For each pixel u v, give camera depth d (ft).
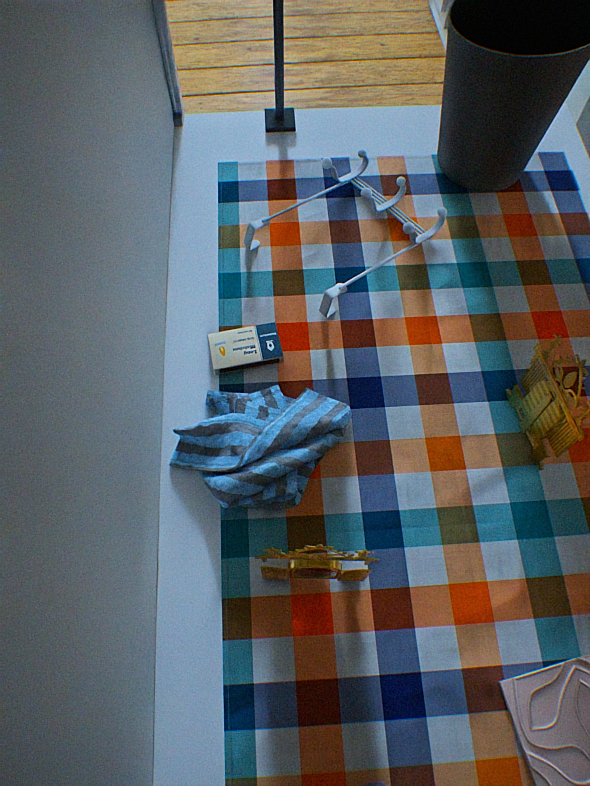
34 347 1.433
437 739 2.416
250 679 2.517
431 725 2.439
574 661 2.512
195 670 2.535
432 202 3.671
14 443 1.293
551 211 3.647
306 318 3.301
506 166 3.506
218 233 3.561
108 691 1.855
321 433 2.868
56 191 1.633
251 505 2.798
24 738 1.234
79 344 1.780
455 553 2.749
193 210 3.643
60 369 1.607
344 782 2.349
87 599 1.717
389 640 2.586
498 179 3.604
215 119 3.995
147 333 2.792
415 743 2.410
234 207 3.650
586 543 2.765
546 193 3.711
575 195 3.707
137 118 2.772
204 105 7.722
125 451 2.266
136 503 2.395
